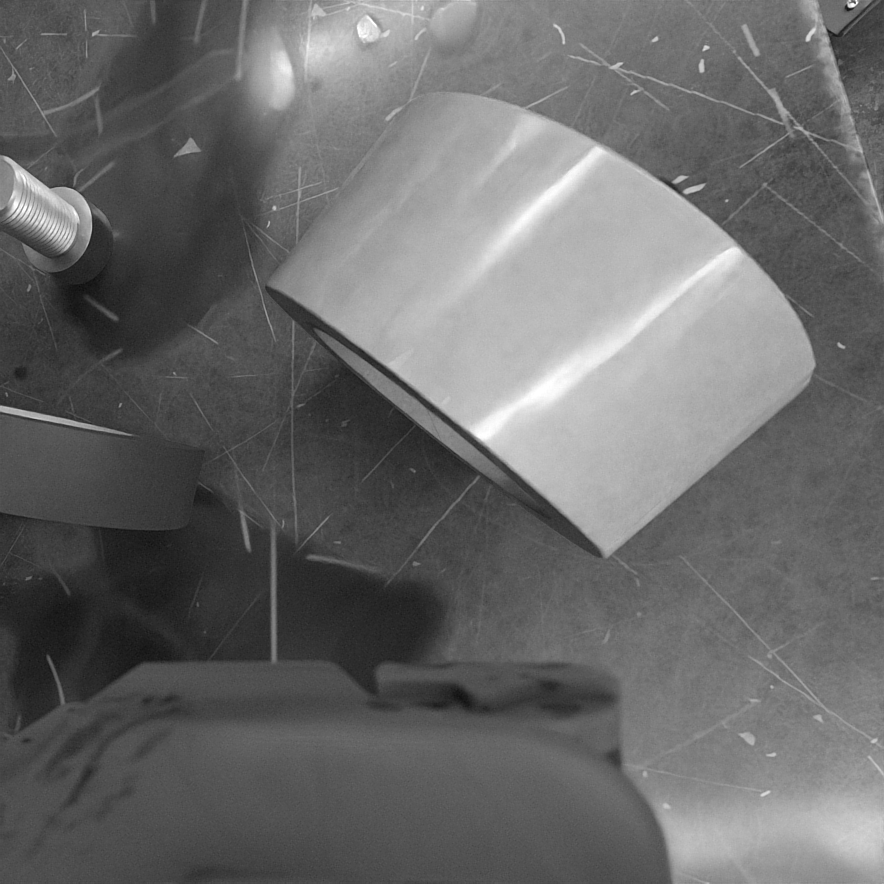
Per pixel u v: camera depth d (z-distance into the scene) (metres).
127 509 0.196
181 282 0.274
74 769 0.067
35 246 0.259
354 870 0.057
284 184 0.255
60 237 0.260
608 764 0.051
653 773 0.229
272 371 0.264
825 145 0.196
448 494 0.244
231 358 0.270
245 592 0.277
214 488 0.278
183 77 0.264
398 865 0.056
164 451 0.199
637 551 0.224
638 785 0.231
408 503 0.250
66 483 0.185
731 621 0.217
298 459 0.264
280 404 0.264
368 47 0.239
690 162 0.208
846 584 0.205
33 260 0.276
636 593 0.226
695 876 0.228
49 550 0.312
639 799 0.050
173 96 0.267
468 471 0.241
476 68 0.227
